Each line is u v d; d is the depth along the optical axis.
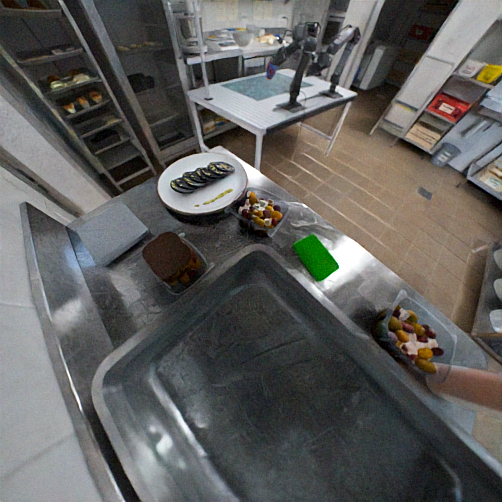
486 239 1.526
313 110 1.177
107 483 0.128
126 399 0.184
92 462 0.134
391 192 1.789
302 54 0.811
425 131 1.962
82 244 0.362
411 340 0.242
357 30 0.925
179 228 0.388
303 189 1.746
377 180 1.878
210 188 0.445
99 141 1.233
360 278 0.340
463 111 1.575
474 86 1.557
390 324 0.251
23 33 0.862
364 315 0.304
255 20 1.693
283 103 1.150
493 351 0.854
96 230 0.358
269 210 0.356
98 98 1.060
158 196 0.402
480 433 0.800
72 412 0.152
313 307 0.242
